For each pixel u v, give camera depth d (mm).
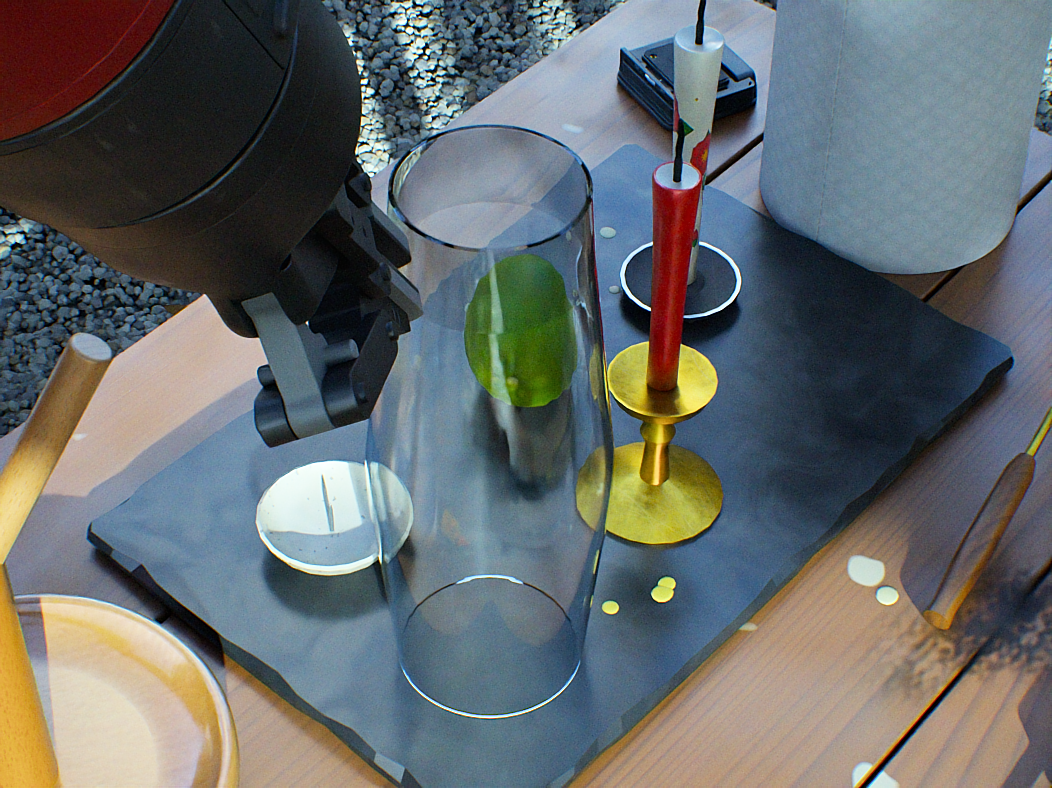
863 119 912
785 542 829
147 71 364
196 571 814
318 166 442
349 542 819
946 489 866
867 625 813
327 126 439
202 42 374
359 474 836
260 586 810
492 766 750
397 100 2367
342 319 530
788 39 927
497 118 1045
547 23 2489
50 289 2135
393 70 2409
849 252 962
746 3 1123
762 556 824
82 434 883
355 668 781
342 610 801
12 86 342
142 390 903
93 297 2127
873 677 794
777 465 859
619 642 792
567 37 2463
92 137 370
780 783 758
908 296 936
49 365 2061
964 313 945
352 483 836
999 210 960
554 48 2449
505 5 2509
